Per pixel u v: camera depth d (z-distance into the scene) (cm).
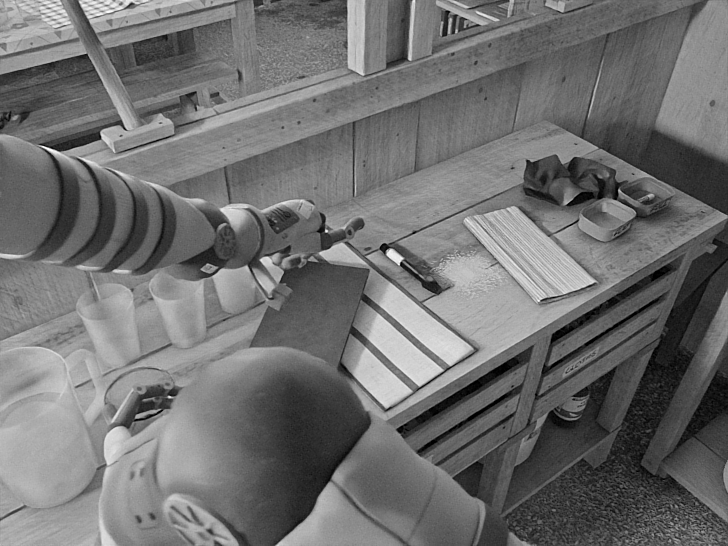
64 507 85.3
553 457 168.8
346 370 101.9
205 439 29.3
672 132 191.0
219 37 406.6
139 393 79.1
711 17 170.1
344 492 29.1
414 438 108.3
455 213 132.3
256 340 104.2
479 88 141.8
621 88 173.4
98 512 84.8
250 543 29.1
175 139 102.4
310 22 424.2
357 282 112.9
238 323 109.8
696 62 177.6
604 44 159.9
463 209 133.2
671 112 188.9
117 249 50.5
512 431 133.0
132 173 101.2
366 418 33.5
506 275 118.5
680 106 186.0
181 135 103.0
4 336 107.5
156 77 264.6
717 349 151.2
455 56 127.4
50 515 84.5
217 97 310.2
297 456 29.0
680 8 169.1
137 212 50.5
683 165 192.2
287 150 120.5
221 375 31.3
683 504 177.2
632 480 182.5
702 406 201.0
